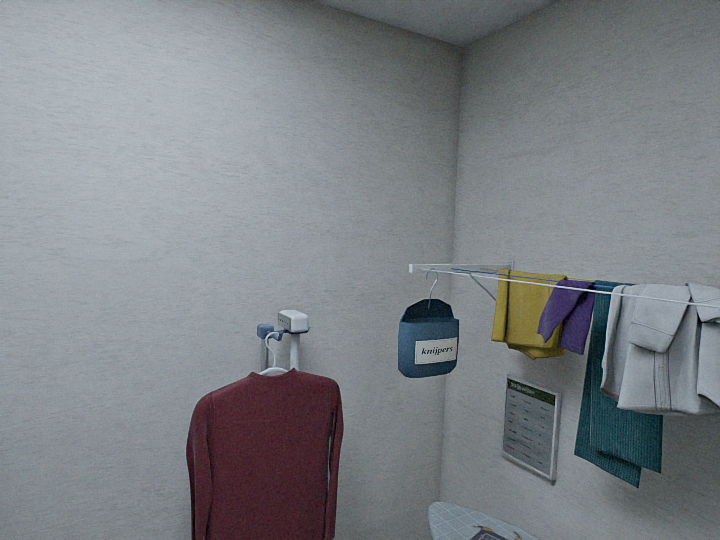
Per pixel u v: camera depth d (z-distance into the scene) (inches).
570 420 57.41
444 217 75.03
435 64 71.86
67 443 51.31
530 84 62.68
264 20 58.43
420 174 72.06
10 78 46.32
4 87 46.14
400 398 73.50
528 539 56.17
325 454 58.04
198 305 57.19
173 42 53.49
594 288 43.13
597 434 47.49
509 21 64.83
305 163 62.63
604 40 53.43
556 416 58.19
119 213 52.15
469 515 60.82
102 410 52.81
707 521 44.22
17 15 46.17
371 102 66.86
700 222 44.92
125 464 54.43
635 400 36.89
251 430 53.07
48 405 50.15
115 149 51.46
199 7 54.55
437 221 74.39
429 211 73.46
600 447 47.22
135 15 51.35
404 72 69.21
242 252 59.37
